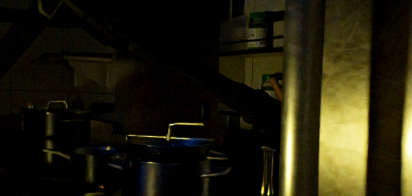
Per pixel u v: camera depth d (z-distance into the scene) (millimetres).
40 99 2722
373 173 251
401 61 237
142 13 1954
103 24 428
